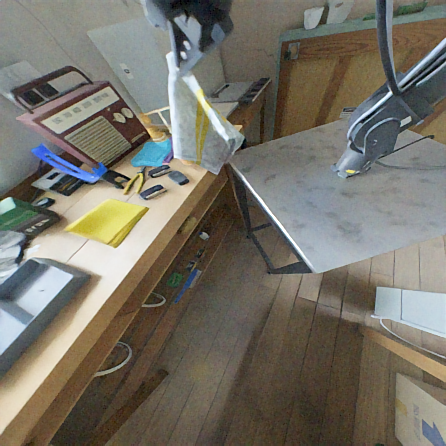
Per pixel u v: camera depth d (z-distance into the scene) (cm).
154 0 10.5
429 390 62.5
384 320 83.0
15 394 20.5
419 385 64.5
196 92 21.4
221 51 100.2
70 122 34.5
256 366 81.6
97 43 45.0
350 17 75.1
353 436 65.5
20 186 45.9
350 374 74.8
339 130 36.1
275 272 70.8
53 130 33.0
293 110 111.9
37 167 49.5
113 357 77.3
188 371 85.0
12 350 21.6
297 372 78.0
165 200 34.7
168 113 61.5
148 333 80.3
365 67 81.9
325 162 31.6
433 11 61.5
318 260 22.1
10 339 24.0
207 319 96.4
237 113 86.0
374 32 69.7
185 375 84.3
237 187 49.0
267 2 77.5
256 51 95.7
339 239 23.2
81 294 26.3
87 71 51.5
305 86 96.6
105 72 55.5
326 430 67.4
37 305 26.2
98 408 83.0
